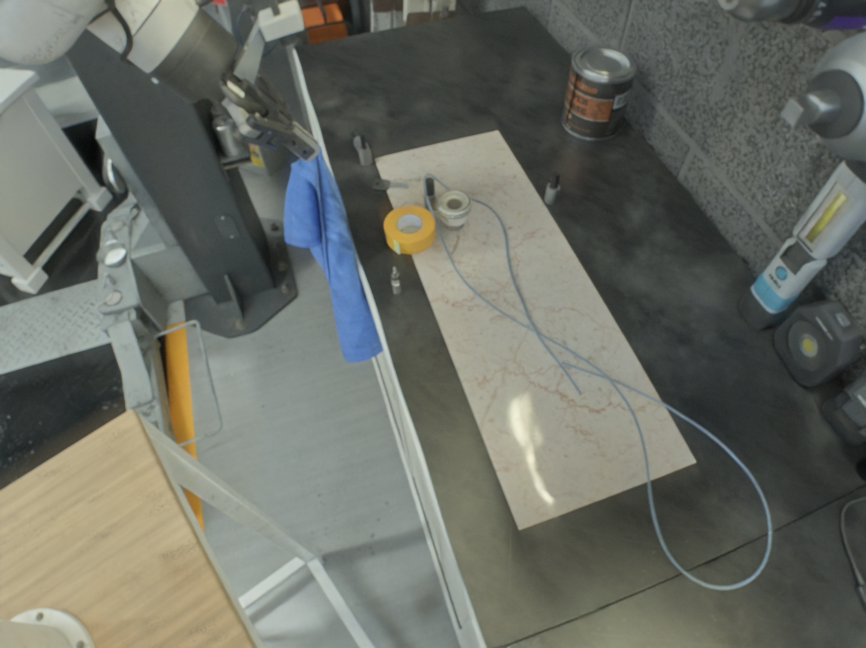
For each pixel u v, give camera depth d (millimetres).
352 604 1398
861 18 336
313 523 1518
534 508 494
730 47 594
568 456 521
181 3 408
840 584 444
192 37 417
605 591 453
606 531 481
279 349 1840
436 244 673
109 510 526
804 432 526
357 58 917
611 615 442
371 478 1589
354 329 706
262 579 1435
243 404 1728
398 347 594
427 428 541
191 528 521
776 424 532
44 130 1886
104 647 455
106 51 1111
